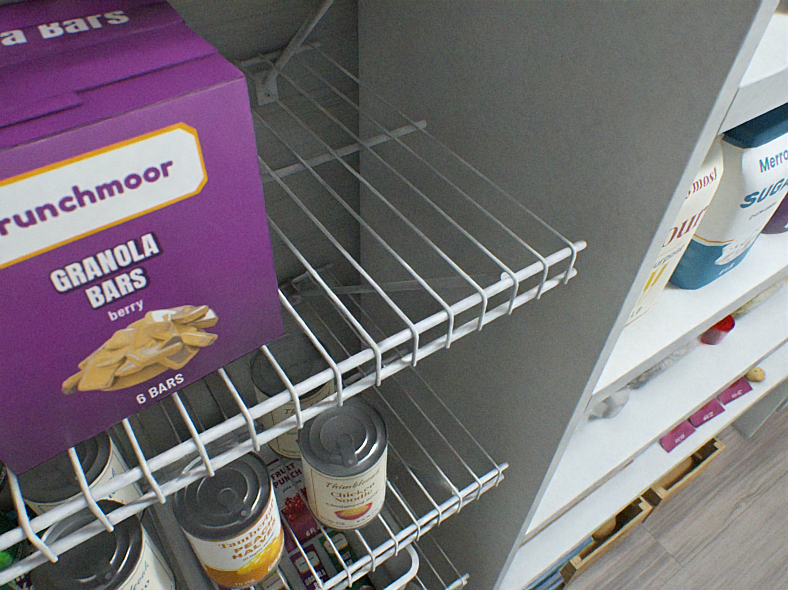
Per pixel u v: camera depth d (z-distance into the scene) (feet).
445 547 3.312
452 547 3.215
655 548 5.419
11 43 0.771
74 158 0.661
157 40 0.774
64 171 0.663
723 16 1.008
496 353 2.048
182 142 0.731
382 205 2.320
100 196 0.707
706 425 4.260
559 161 1.452
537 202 1.575
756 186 1.805
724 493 5.801
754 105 1.179
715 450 5.571
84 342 0.817
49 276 0.727
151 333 0.883
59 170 0.659
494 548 2.739
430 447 2.906
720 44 1.030
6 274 0.691
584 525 3.738
